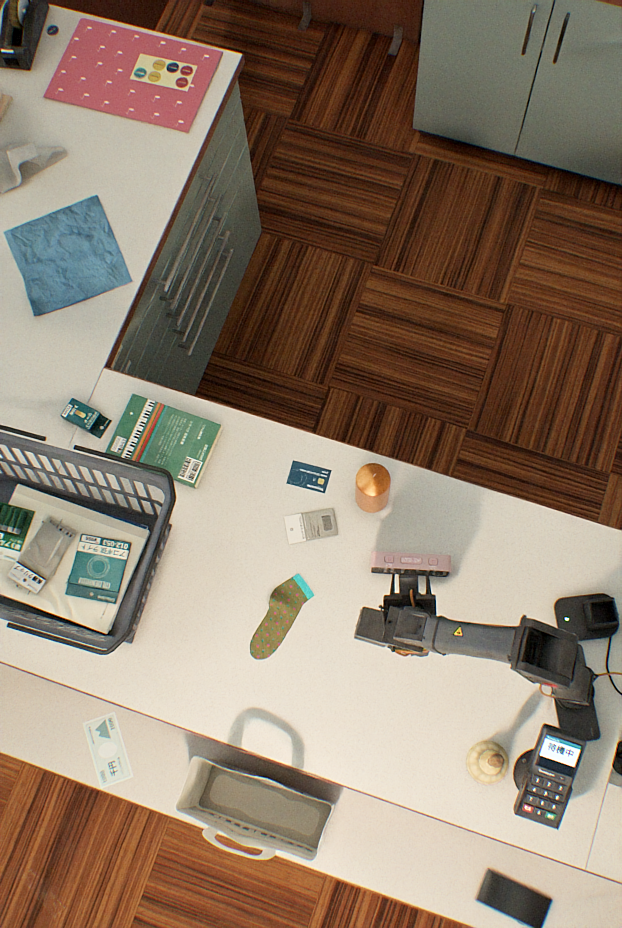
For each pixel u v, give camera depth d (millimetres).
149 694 2033
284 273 3327
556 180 3407
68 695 2292
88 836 2798
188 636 2067
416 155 3453
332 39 3616
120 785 2227
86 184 2411
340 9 3565
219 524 2139
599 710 1996
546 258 3316
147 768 2237
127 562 2092
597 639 2040
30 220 2384
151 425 2190
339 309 3280
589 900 2124
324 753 1987
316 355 3232
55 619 2081
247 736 2001
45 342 2284
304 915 2718
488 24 2817
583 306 3258
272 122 3513
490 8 2759
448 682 2022
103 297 2315
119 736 2260
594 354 3204
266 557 2114
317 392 3192
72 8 2859
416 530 2122
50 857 2783
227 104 2540
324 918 2714
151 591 2098
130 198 2395
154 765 2239
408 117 3503
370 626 1830
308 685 2029
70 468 2188
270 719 2010
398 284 3302
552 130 3142
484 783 1954
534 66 2909
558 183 3403
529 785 1841
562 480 3078
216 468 2178
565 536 2108
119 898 2745
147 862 2772
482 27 2835
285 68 3583
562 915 2117
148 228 2368
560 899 2127
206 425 2187
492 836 1929
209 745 2249
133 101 2476
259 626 2067
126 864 2772
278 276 3324
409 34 3566
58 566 2093
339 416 3165
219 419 2213
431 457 3114
